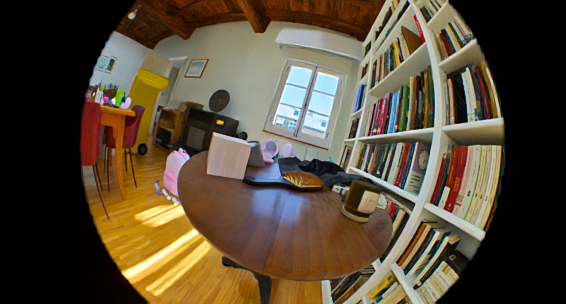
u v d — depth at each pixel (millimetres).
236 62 2155
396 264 259
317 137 2110
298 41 1760
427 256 169
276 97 2173
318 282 673
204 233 114
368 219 241
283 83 2151
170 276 308
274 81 2095
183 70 2281
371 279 300
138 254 250
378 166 686
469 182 125
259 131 2117
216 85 2189
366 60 1289
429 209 240
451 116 229
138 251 271
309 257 125
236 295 427
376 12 1093
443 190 223
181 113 2069
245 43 2143
